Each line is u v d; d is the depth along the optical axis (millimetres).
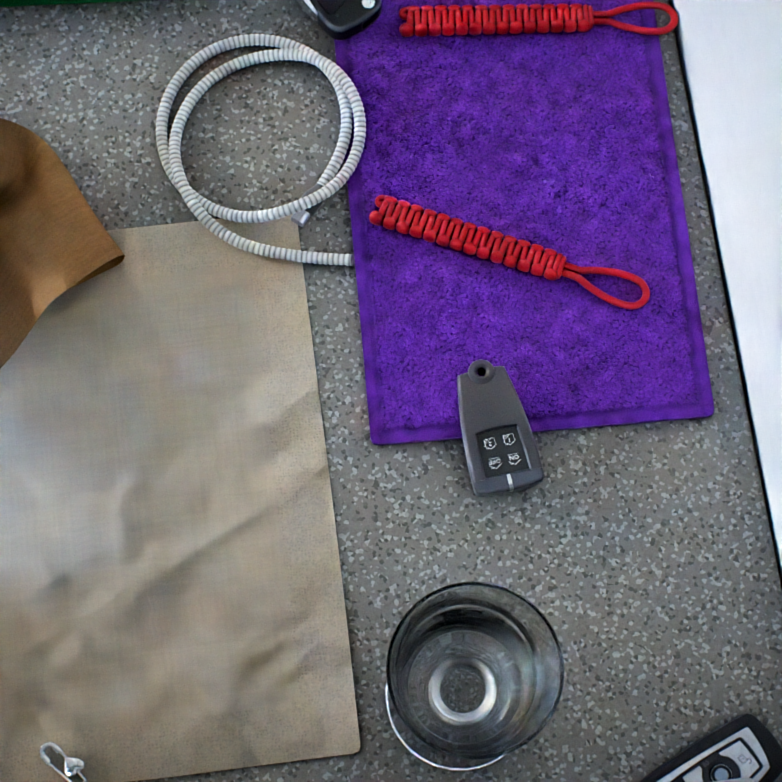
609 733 836
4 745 832
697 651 847
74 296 897
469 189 911
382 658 846
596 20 931
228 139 923
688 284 896
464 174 913
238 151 921
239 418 879
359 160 915
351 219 906
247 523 863
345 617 850
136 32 940
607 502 868
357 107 912
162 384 884
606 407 878
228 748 832
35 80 932
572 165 915
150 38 939
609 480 871
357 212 907
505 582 856
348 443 876
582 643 848
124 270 901
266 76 933
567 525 865
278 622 849
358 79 928
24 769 829
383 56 932
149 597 853
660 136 920
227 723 836
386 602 853
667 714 839
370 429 874
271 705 838
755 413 876
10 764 830
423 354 885
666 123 922
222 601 852
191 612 851
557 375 882
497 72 930
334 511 866
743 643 848
